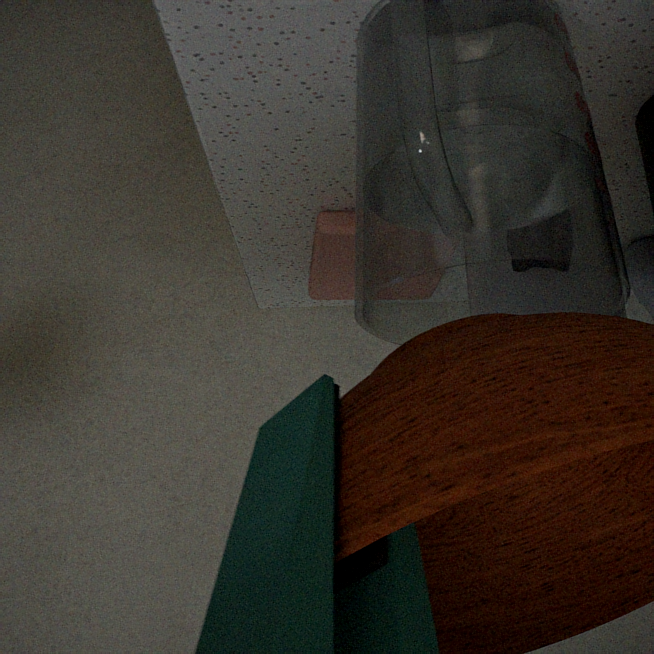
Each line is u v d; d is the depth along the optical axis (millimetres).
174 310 671
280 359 652
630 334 134
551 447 115
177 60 351
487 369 129
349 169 448
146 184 709
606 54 346
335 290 580
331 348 652
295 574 108
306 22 329
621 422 115
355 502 124
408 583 122
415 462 122
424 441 123
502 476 115
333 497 123
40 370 662
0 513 627
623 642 566
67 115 739
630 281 543
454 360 136
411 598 120
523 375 125
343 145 424
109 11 775
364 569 125
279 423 144
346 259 527
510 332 139
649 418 116
